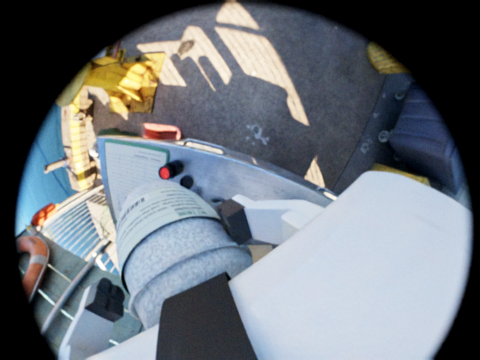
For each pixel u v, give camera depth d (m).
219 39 0.417
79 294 0.320
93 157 0.867
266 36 0.400
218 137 0.929
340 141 0.891
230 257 0.055
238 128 0.889
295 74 0.595
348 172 1.059
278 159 1.040
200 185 0.317
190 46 0.432
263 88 0.689
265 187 0.321
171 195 0.069
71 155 0.569
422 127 0.323
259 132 0.907
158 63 0.472
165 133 0.866
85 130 0.598
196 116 0.813
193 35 0.366
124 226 0.055
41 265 0.216
